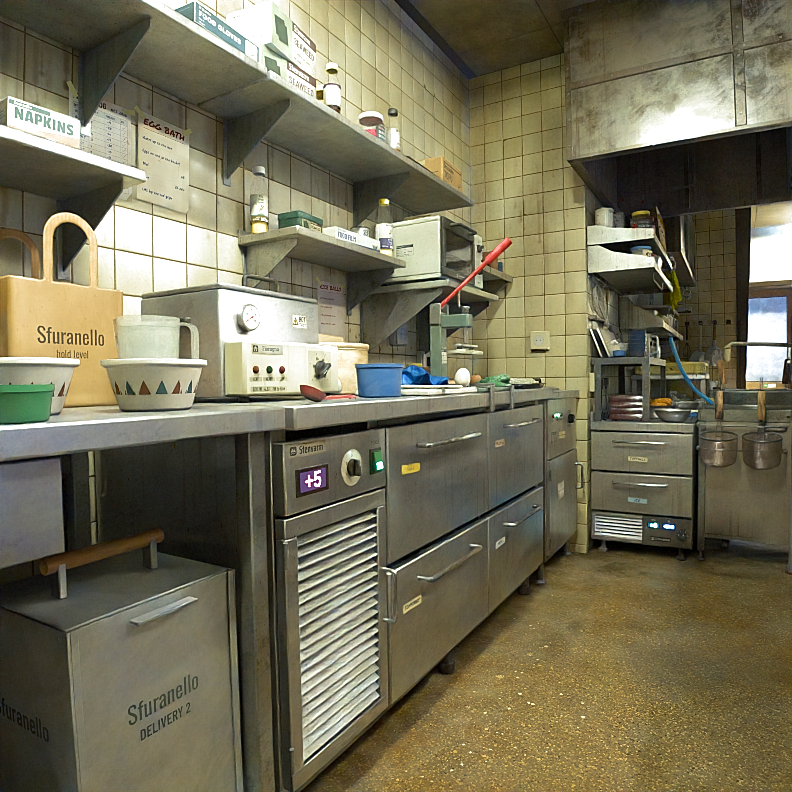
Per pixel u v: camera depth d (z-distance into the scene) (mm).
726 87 2082
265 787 912
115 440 655
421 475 1357
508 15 2416
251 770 912
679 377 3624
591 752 1257
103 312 1016
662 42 2187
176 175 1406
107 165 999
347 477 1104
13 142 865
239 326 1116
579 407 2727
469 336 2963
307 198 1848
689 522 2524
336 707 1090
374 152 1785
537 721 1384
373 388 1289
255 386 1078
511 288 2879
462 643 1817
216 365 1086
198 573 883
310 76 1557
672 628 1882
